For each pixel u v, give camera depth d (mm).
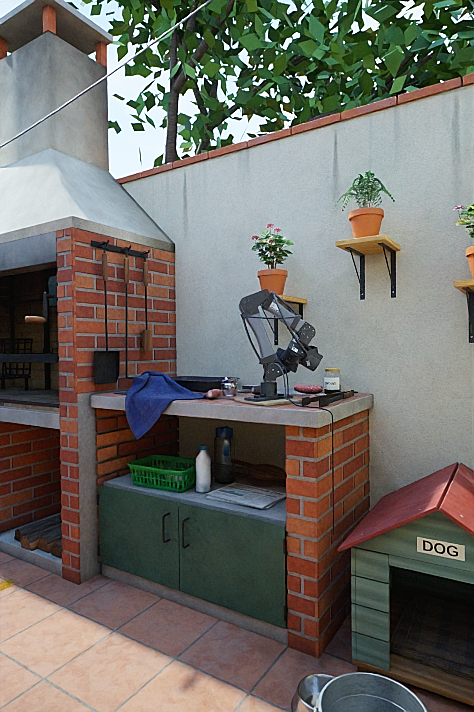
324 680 1425
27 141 2699
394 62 2858
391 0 2909
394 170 1988
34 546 2342
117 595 2005
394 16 3287
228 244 2459
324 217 2164
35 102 2650
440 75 3025
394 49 2829
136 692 1439
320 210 2174
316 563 1580
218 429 2143
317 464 1575
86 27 2753
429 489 1611
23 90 2710
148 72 4047
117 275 2291
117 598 1981
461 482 1613
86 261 2136
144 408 1945
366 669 1497
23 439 2662
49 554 2279
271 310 1748
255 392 1987
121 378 2312
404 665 1477
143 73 4029
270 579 1674
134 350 2388
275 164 2297
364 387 2078
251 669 1536
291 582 1634
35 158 2627
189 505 1872
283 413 1603
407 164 1958
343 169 2110
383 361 2030
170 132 4005
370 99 3391
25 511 2672
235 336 2447
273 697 1412
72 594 2018
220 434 2138
